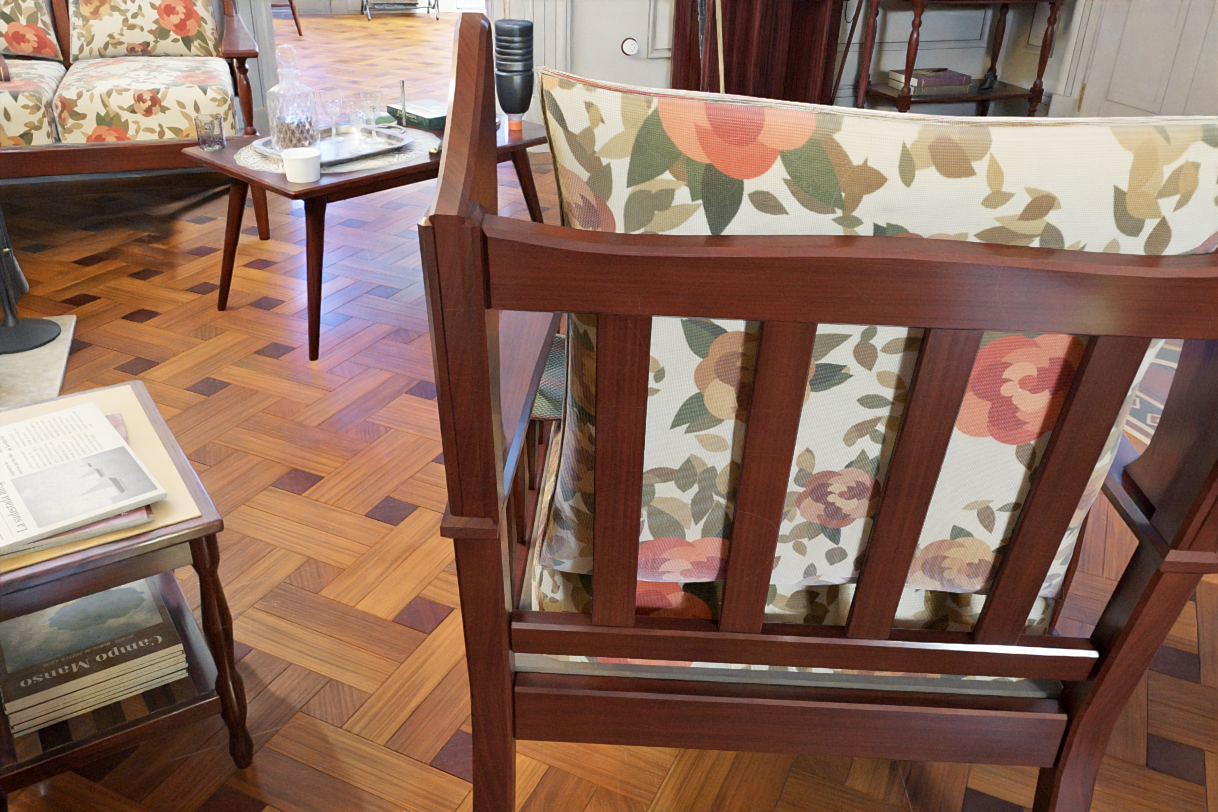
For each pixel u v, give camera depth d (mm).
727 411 891
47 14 3427
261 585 1789
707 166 762
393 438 2248
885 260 758
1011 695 1140
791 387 848
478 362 821
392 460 2167
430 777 1430
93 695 1326
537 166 4235
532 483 1471
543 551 1086
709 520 973
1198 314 775
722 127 766
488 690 1111
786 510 961
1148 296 767
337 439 2237
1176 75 4154
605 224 797
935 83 4558
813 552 994
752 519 950
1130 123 776
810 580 1022
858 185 761
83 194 3723
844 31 4699
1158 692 1621
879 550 969
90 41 3440
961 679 1155
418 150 2692
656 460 929
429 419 2328
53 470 1282
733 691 1130
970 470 920
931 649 1051
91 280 3001
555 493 1043
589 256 767
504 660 1077
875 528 952
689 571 1019
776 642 1055
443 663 1631
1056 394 863
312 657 1634
